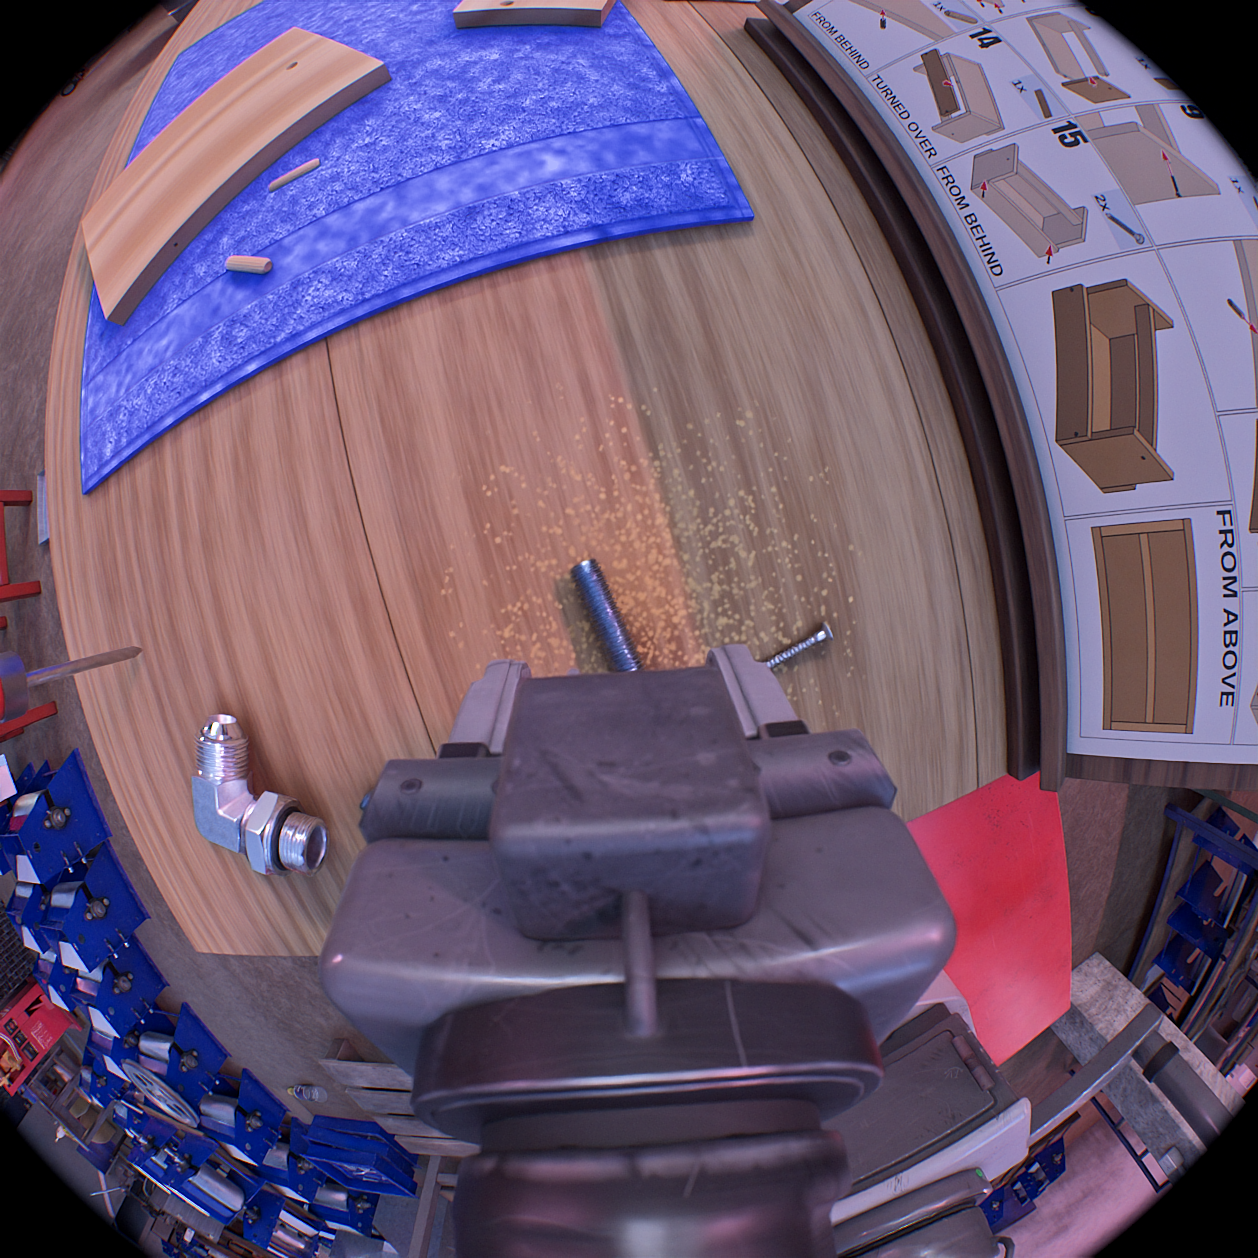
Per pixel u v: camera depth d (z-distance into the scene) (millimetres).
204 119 132
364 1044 1149
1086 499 159
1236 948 568
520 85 162
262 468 193
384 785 94
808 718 215
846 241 185
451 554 201
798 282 188
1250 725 100
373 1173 1072
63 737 993
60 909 783
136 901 1071
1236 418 82
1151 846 1167
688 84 168
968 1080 188
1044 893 311
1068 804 1101
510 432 195
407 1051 63
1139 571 145
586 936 64
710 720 72
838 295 189
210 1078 1023
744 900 61
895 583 208
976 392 185
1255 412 71
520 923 62
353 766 212
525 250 179
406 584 202
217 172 144
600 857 56
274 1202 860
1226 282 56
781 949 61
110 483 188
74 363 173
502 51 156
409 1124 1074
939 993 275
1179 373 100
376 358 188
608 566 204
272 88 134
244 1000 1129
